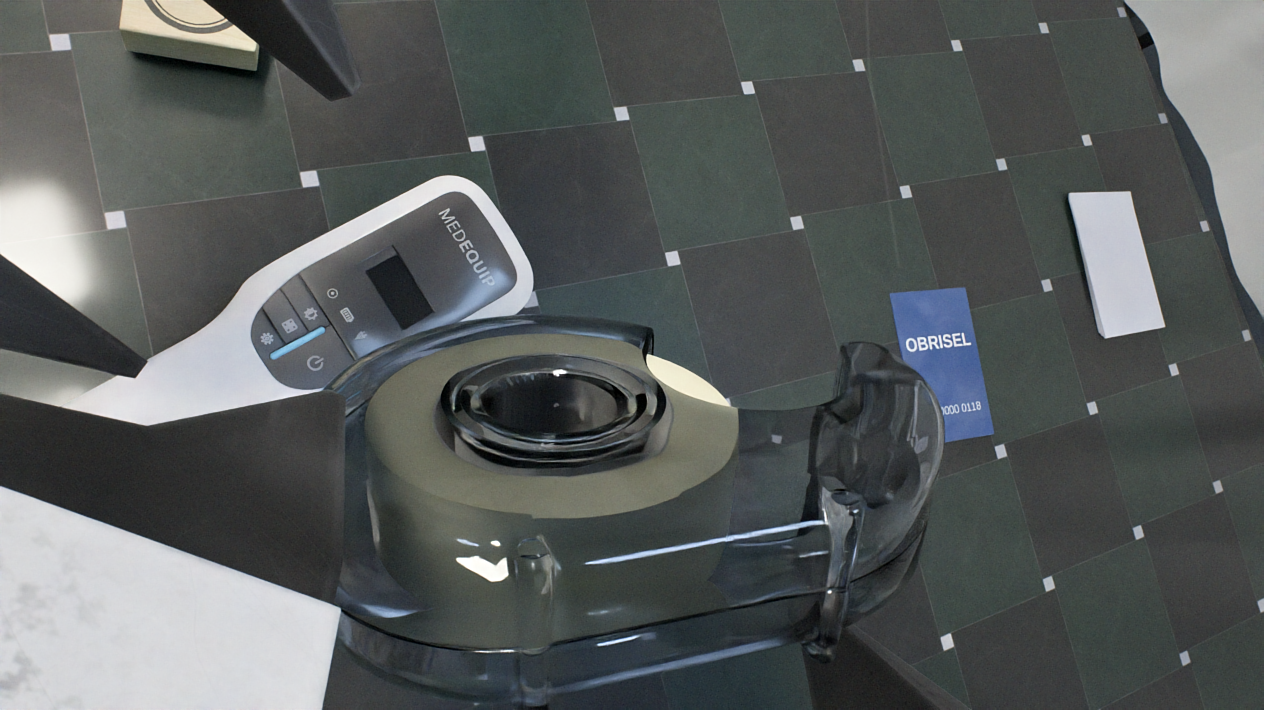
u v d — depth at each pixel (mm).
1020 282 531
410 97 415
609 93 453
